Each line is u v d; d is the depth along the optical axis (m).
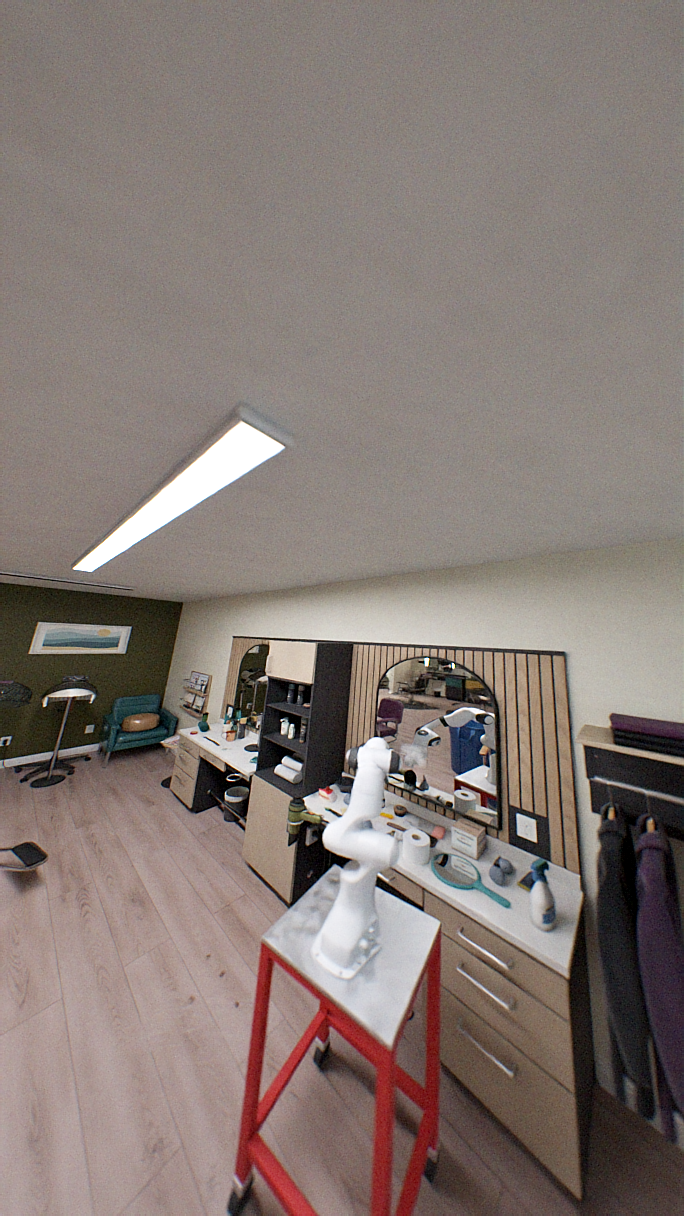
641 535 1.215
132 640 4.160
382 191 0.314
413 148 0.286
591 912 1.164
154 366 0.532
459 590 1.788
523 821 1.341
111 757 3.586
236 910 1.664
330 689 2.010
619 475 0.805
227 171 0.305
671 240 0.342
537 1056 0.902
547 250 0.355
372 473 0.845
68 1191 0.814
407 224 0.338
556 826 1.263
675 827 1.064
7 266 0.393
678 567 1.208
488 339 0.461
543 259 0.363
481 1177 0.862
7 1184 0.821
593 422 0.621
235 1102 0.981
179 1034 1.141
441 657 1.746
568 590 1.433
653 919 0.743
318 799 1.762
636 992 0.742
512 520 1.122
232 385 0.566
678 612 1.181
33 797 2.680
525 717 1.417
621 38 0.230
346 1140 0.916
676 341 0.452
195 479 0.851
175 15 0.229
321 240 0.354
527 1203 0.825
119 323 0.460
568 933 0.998
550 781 1.307
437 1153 0.869
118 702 3.860
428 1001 0.947
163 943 1.472
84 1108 0.956
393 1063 0.693
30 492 1.055
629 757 1.174
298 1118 0.954
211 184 0.314
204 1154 0.881
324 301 0.418
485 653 1.593
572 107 0.260
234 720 2.824
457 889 1.158
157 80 0.256
